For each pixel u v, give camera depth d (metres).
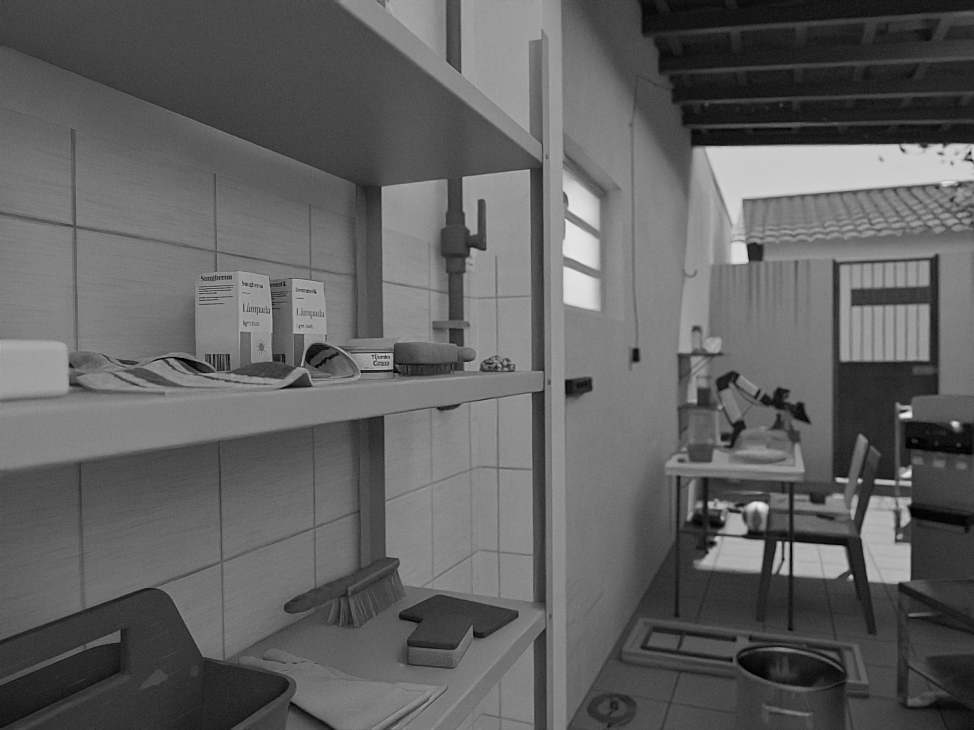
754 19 3.502
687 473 3.387
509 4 1.647
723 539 4.865
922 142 5.120
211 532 0.902
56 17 0.588
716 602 3.623
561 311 1.749
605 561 2.933
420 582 1.427
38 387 0.403
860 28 3.700
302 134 0.913
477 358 1.695
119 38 0.630
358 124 0.876
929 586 2.473
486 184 1.679
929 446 3.216
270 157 1.010
